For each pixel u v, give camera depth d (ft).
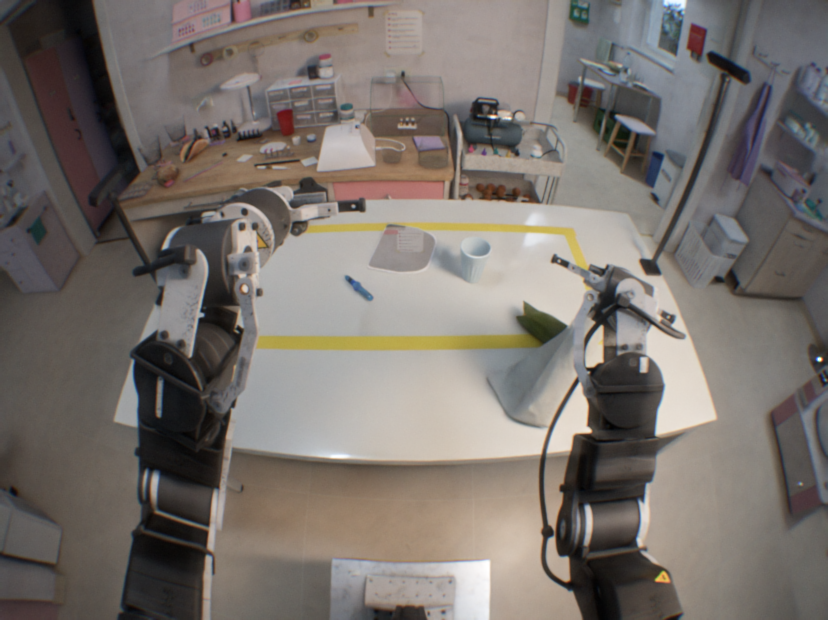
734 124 3.966
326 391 2.302
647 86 8.028
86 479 3.627
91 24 5.032
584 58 11.109
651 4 6.439
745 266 5.472
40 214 5.117
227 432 0.825
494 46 4.013
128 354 5.178
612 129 9.313
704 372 4.824
